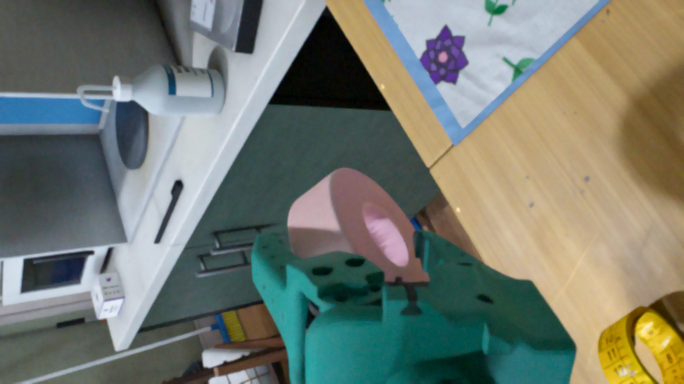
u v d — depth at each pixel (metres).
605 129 0.299
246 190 0.863
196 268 1.052
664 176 0.275
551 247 0.333
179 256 0.967
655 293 0.283
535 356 0.112
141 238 0.971
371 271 0.128
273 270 0.159
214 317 2.762
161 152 0.833
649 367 0.288
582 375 0.321
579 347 0.322
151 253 0.933
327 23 0.911
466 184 0.382
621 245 0.297
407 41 0.414
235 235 0.998
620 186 0.295
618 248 0.299
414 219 1.532
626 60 0.286
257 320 2.444
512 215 0.354
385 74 0.438
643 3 0.275
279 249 0.177
